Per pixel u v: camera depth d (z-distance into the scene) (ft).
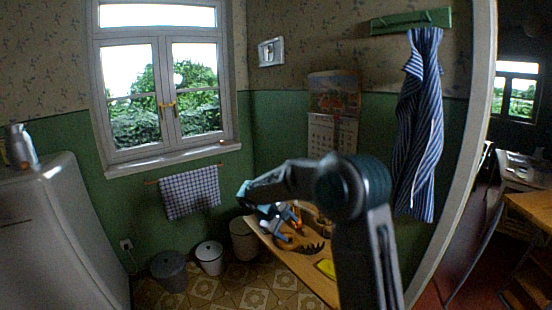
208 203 4.848
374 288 0.642
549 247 2.110
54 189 1.946
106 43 3.275
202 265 4.534
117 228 3.824
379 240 0.707
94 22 3.001
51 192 1.875
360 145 2.762
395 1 1.838
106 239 3.411
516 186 3.610
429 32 1.503
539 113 6.136
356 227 0.751
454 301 3.067
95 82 3.339
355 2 2.264
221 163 4.978
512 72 7.205
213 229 5.452
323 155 3.401
